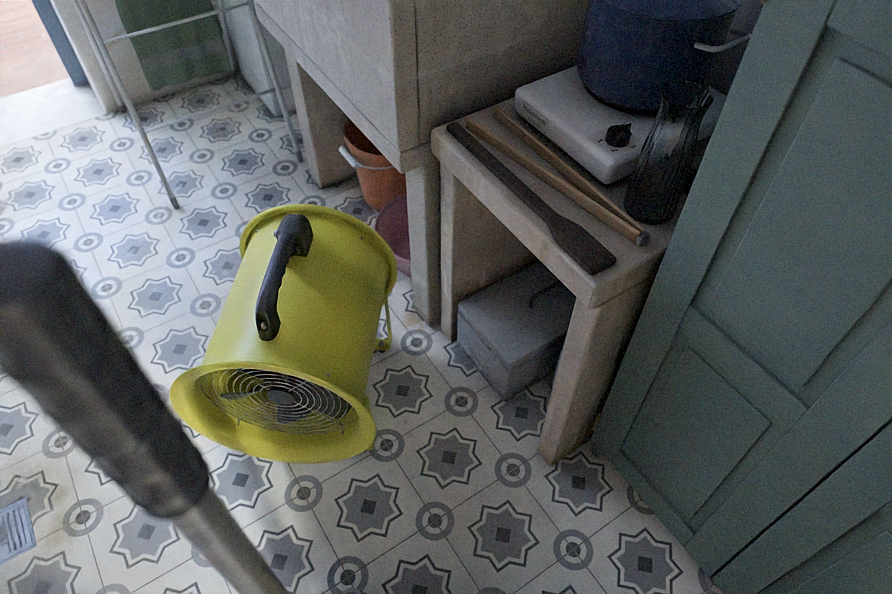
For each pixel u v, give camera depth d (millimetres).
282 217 1300
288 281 1179
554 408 1214
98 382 275
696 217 796
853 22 542
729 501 994
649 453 1143
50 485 1326
